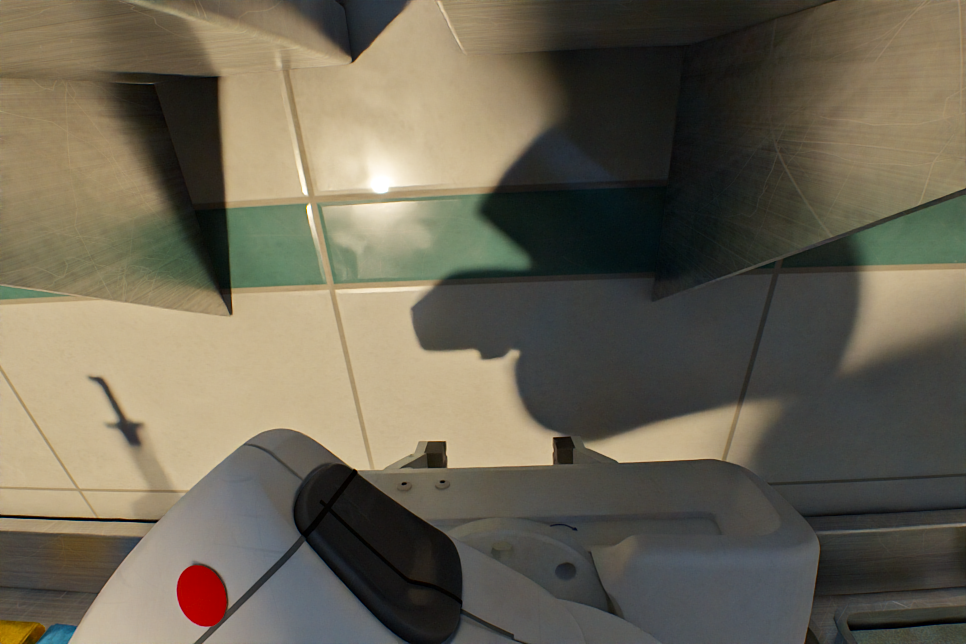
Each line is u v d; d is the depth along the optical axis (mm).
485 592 73
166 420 363
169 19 107
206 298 285
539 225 276
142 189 233
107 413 362
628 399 337
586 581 123
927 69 95
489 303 303
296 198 273
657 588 113
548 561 122
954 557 385
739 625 115
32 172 174
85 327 322
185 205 267
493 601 71
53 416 366
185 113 251
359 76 240
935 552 382
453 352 322
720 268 200
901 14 100
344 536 64
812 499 382
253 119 252
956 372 316
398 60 236
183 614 60
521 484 169
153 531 65
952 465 360
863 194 117
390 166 262
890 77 105
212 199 275
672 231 254
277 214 278
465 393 339
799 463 363
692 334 309
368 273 295
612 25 160
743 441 353
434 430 357
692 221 227
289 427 361
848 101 120
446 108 247
